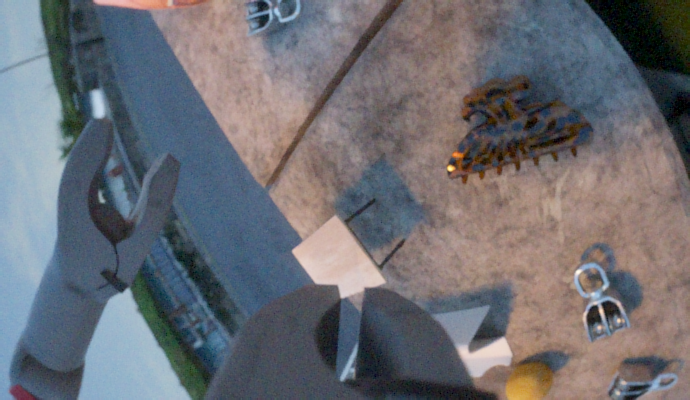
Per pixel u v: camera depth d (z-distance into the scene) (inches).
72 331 5.13
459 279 9.64
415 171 9.15
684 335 3.38
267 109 12.66
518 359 8.97
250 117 13.77
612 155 4.78
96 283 5.55
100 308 6.17
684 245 3.47
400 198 9.99
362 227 11.85
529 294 7.84
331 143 11.05
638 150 4.17
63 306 4.97
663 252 4.09
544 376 7.19
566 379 7.51
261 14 9.07
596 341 6.29
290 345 2.69
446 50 6.80
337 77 10.29
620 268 5.29
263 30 9.51
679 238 3.60
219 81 14.41
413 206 9.76
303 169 12.75
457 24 6.23
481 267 8.82
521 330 8.48
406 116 8.55
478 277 9.04
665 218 3.92
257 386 2.04
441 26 6.54
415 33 7.12
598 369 6.34
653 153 3.84
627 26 9.29
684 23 3.33
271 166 14.57
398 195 10.00
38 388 3.81
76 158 5.07
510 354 9.06
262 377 2.16
